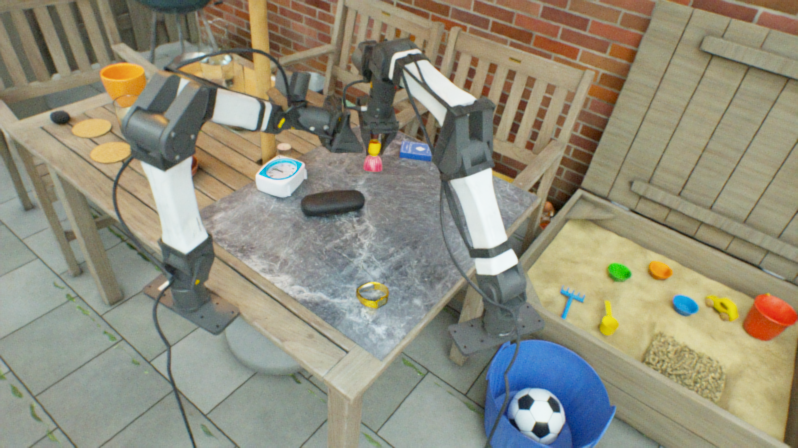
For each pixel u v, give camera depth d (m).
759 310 1.815
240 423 1.589
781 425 1.606
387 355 0.961
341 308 1.033
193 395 1.644
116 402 1.600
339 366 0.932
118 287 1.870
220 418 1.595
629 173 2.151
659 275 2.081
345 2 2.220
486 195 0.925
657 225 2.146
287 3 3.062
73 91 3.057
